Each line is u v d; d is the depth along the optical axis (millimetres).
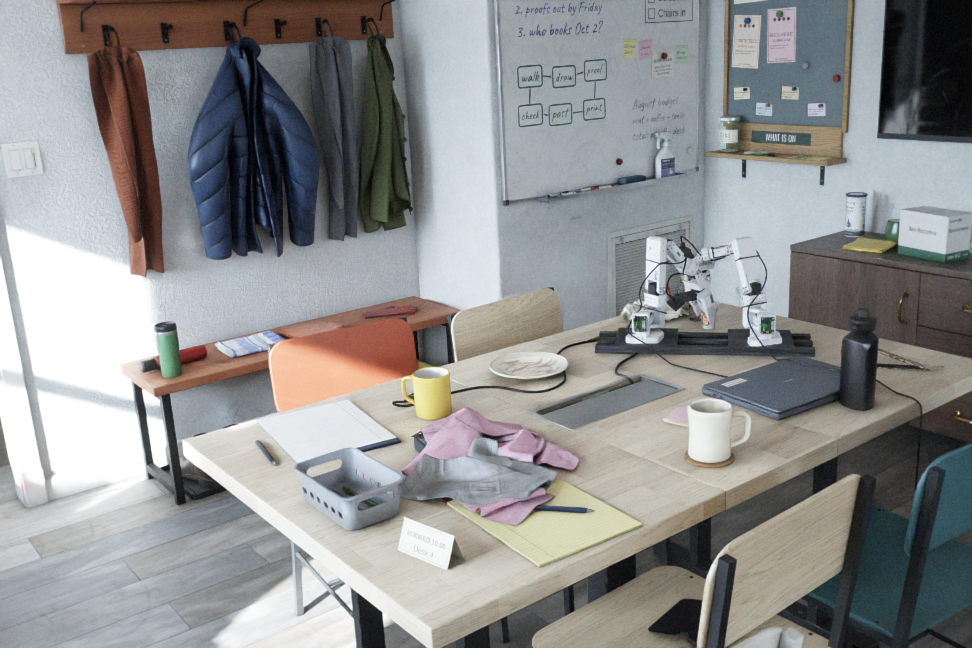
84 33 3353
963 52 3442
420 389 2157
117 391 3682
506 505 1723
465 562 1580
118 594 2953
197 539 3261
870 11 3774
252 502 1871
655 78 4245
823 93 3999
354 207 4071
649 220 4414
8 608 2909
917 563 1751
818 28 3956
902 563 2060
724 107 4389
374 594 1530
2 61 3238
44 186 3390
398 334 2752
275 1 3742
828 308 3710
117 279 3602
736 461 1893
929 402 2173
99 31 3381
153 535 3303
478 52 3744
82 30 3343
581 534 1638
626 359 2493
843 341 2108
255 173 3713
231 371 3513
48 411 3543
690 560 2894
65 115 3387
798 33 4032
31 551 3237
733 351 2494
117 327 3636
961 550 2098
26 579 3065
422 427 2136
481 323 2825
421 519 1728
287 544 3198
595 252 4248
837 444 1976
